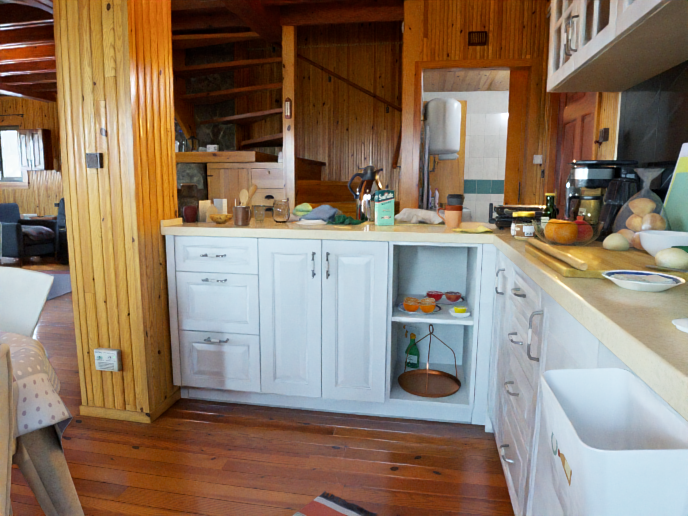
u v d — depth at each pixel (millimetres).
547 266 1179
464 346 2499
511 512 1583
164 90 2211
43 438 985
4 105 7722
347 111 5605
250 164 4790
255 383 2276
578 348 935
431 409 2212
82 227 2088
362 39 5452
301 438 2059
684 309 763
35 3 3388
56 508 1042
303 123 5715
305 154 5767
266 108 5766
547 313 1168
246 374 2283
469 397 2137
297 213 2572
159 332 2245
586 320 798
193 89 5429
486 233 2005
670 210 1555
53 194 7805
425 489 1711
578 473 516
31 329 1201
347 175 5718
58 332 3479
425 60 3755
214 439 2040
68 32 1963
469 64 3686
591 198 1941
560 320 1035
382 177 5652
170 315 2300
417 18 3718
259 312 2225
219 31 5724
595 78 1921
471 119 6497
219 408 2328
